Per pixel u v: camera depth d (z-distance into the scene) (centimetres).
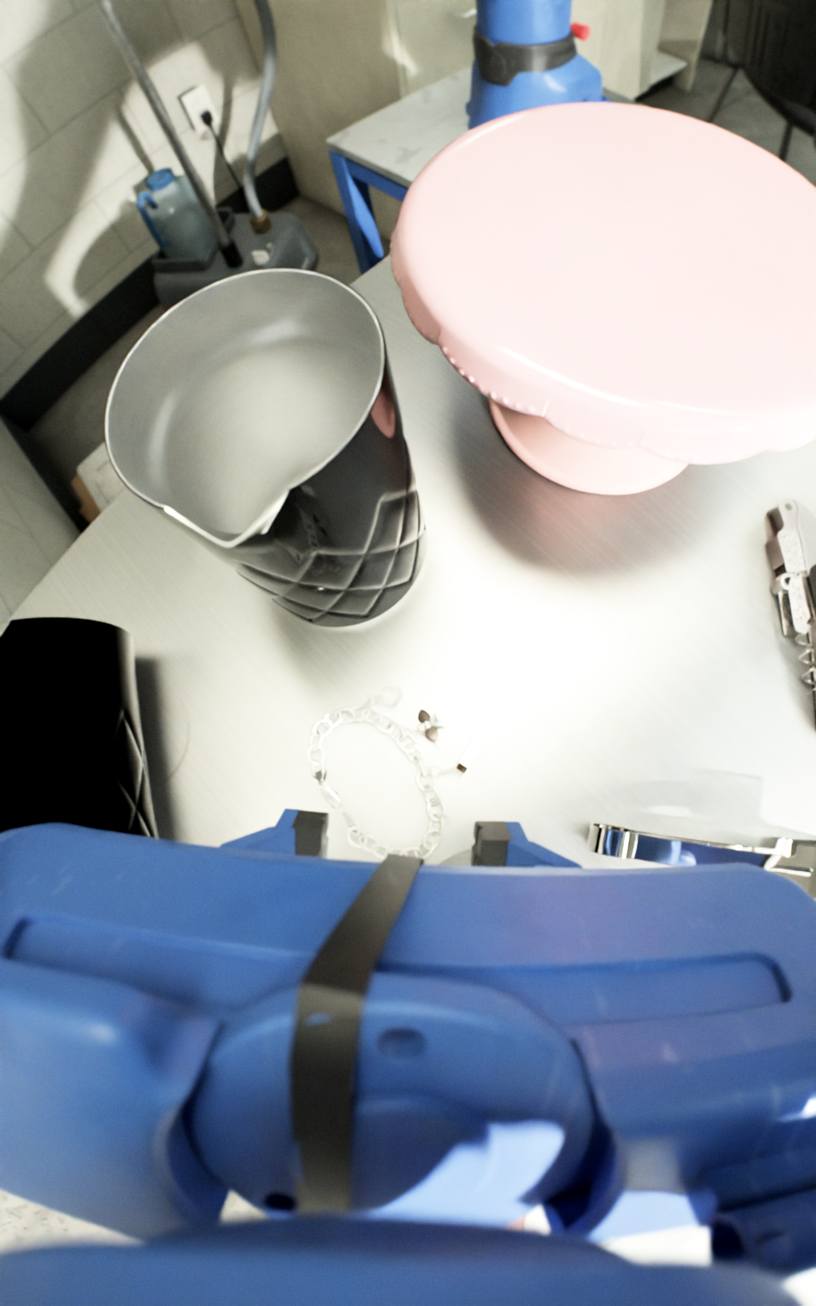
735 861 20.2
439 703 26.0
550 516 27.0
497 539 27.1
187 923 9.3
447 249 16.9
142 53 83.5
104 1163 5.6
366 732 26.2
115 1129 5.5
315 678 27.0
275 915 9.9
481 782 25.0
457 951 9.1
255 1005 6.7
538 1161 6.4
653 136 17.2
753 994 7.8
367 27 75.1
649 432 15.2
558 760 24.7
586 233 16.4
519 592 26.5
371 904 9.1
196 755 27.1
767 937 9.1
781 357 14.6
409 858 12.4
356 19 74.4
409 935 9.6
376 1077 6.2
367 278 31.5
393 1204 6.3
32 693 19.9
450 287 16.5
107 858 11.1
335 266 138.2
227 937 9.0
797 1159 5.2
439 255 16.9
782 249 15.4
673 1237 18.5
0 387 125.8
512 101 48.5
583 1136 6.3
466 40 83.2
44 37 67.3
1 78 68.5
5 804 18.6
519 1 36.4
